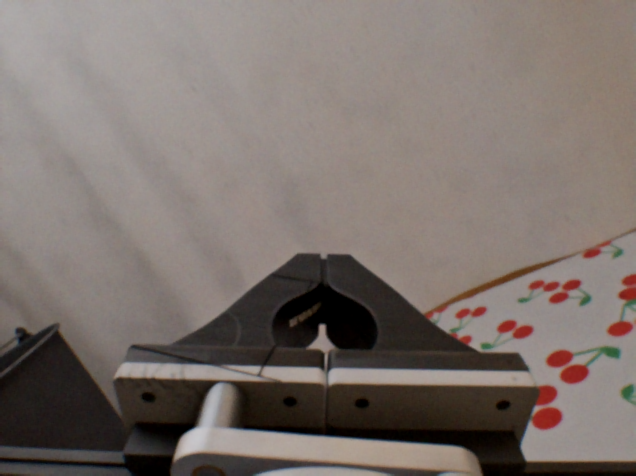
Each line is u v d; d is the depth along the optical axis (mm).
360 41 578
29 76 685
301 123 621
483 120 577
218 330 123
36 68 680
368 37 575
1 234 811
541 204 597
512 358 101
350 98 606
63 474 95
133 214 738
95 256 803
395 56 578
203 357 99
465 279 673
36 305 867
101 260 804
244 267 726
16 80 692
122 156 711
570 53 525
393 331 125
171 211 729
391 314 132
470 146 599
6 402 534
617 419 371
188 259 756
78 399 613
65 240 800
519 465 94
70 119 700
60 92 689
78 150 714
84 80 675
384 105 602
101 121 696
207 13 592
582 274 561
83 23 633
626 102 539
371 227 657
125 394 96
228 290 763
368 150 626
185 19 602
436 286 679
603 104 540
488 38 536
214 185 686
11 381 545
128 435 102
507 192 608
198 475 81
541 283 593
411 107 597
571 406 407
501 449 96
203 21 597
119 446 643
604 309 488
